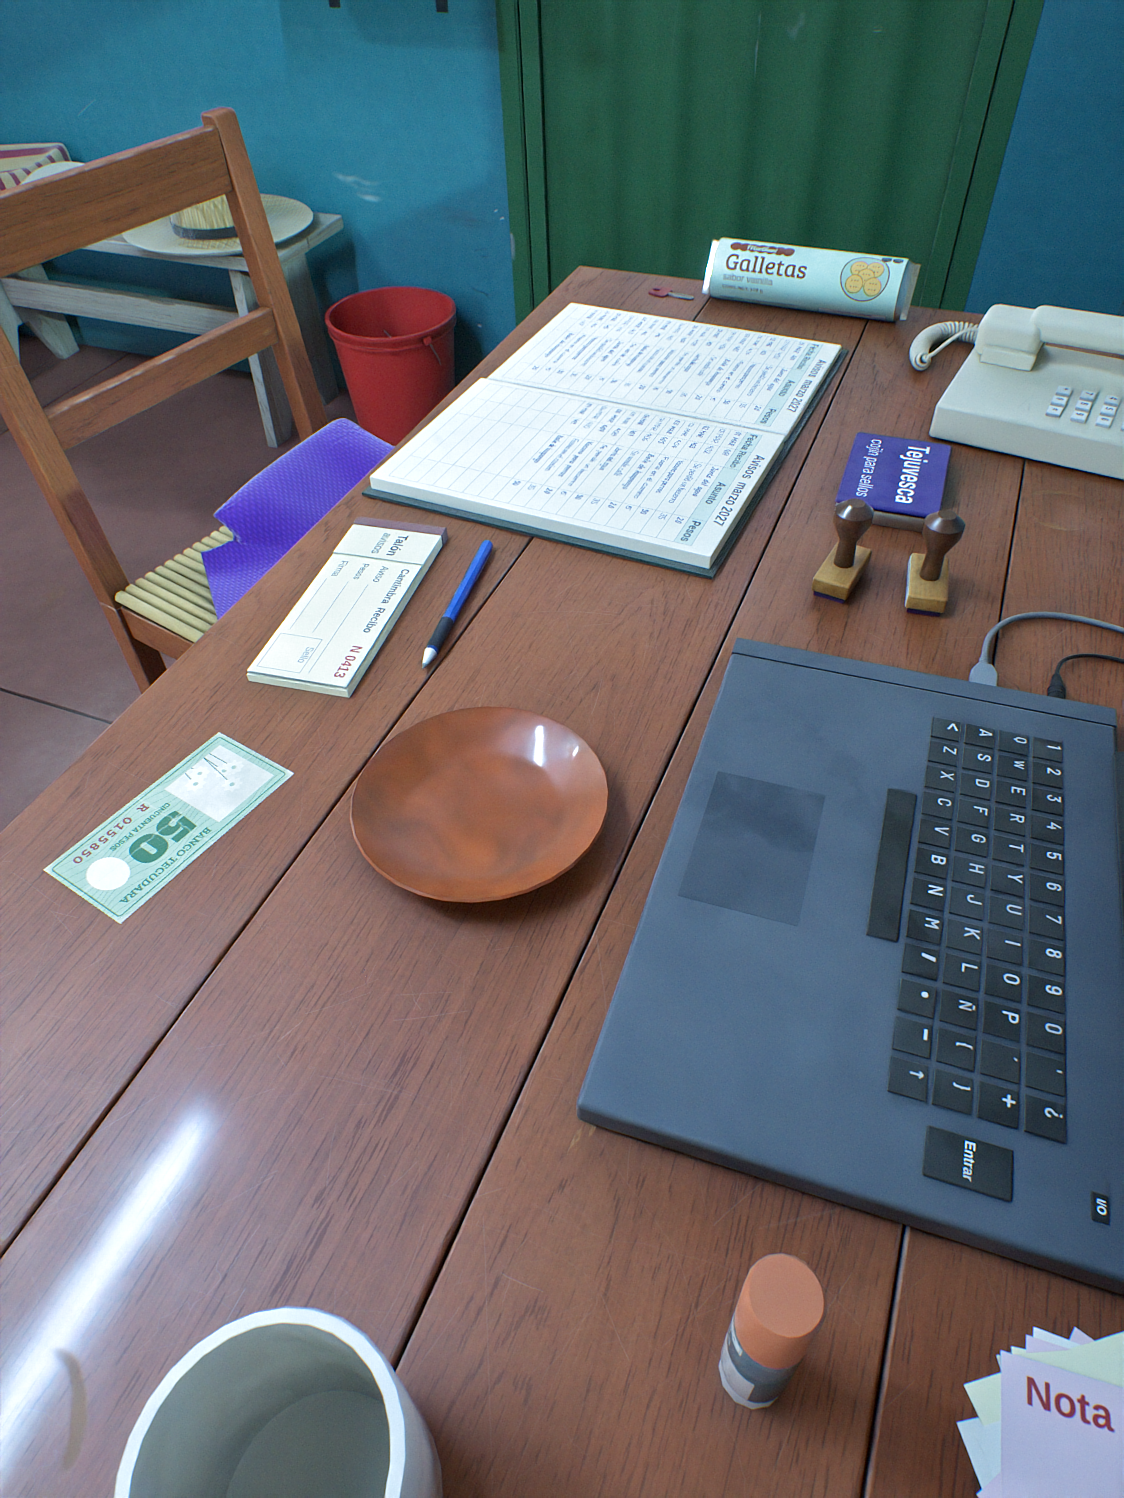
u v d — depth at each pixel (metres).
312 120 2.125
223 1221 0.407
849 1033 0.439
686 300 1.054
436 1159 0.422
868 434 0.810
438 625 0.664
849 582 0.672
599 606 0.687
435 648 0.649
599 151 1.965
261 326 1.283
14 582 2.015
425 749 0.579
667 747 0.590
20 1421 0.360
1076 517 0.748
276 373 2.299
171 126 2.259
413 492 0.782
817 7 1.678
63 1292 0.389
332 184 2.208
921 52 1.672
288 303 1.301
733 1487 0.340
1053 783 0.537
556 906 0.512
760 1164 0.401
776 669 0.610
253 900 0.520
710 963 0.466
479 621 0.679
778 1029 0.441
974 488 0.780
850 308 0.993
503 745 0.584
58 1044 0.465
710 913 0.486
